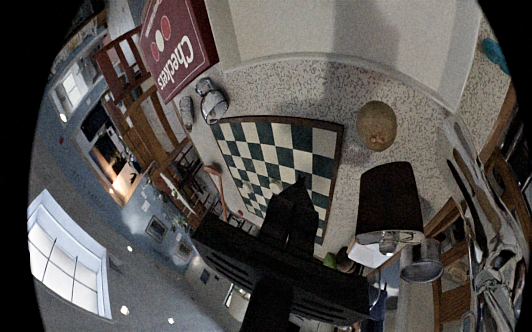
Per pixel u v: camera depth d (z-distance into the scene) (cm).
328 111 16.5
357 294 7.7
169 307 235.3
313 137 20.0
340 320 8.7
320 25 9.3
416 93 8.1
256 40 13.1
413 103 9.0
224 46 12.6
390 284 184.4
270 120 21.7
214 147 37.0
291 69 14.7
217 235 10.0
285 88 17.1
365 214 15.4
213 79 20.4
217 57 15.2
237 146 30.8
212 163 44.8
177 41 12.4
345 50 10.0
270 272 6.9
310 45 11.4
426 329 45.4
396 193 12.8
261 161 30.4
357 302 7.4
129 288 145.9
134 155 242.2
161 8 7.4
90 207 120.7
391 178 14.2
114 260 144.8
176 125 188.9
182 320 240.1
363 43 8.5
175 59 15.2
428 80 6.1
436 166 10.6
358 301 7.4
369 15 6.2
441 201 12.2
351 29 8.2
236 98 21.9
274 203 10.2
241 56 15.4
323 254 48.9
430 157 10.7
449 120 5.9
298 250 9.2
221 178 49.4
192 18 9.5
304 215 9.9
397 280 164.2
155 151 56.8
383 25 6.1
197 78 21.3
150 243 339.8
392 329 228.3
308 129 19.5
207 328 303.4
